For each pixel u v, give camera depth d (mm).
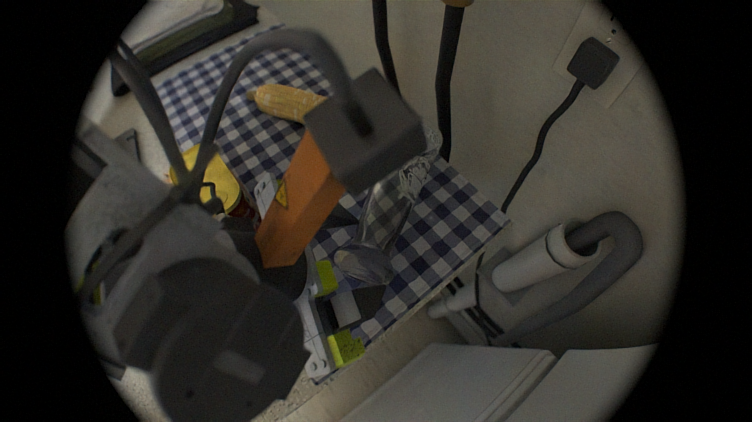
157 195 93
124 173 84
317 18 565
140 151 397
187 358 73
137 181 87
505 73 302
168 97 447
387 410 630
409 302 297
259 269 162
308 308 188
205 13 468
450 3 225
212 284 90
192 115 424
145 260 96
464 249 322
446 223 336
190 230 109
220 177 274
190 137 404
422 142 117
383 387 959
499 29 273
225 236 159
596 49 190
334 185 124
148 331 67
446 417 365
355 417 814
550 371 270
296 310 104
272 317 95
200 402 77
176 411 71
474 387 389
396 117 108
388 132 107
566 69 238
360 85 120
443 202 349
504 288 465
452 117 424
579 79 218
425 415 428
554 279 445
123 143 394
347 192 356
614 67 195
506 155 379
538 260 345
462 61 342
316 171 122
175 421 71
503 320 718
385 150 109
